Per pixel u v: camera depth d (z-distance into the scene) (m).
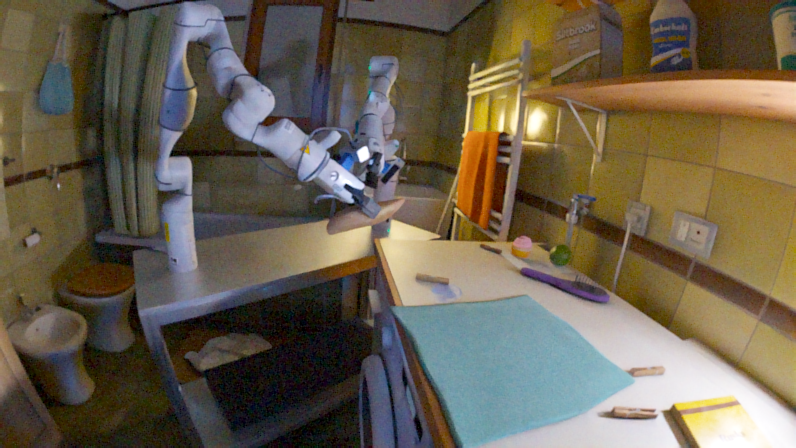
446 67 2.145
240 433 0.883
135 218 1.403
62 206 1.083
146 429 0.851
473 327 0.492
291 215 2.299
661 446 0.220
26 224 0.800
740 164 0.356
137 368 1.159
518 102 1.050
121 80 1.216
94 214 1.391
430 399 0.335
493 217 1.265
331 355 1.294
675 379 0.329
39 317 0.762
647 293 0.592
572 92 0.629
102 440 0.688
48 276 0.955
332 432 1.123
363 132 0.830
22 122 0.697
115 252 1.447
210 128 2.002
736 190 0.369
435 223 1.906
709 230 0.429
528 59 0.997
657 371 0.345
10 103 0.588
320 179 0.593
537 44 1.044
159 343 0.594
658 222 0.576
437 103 2.264
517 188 1.236
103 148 1.357
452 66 2.019
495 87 1.197
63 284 1.046
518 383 0.359
